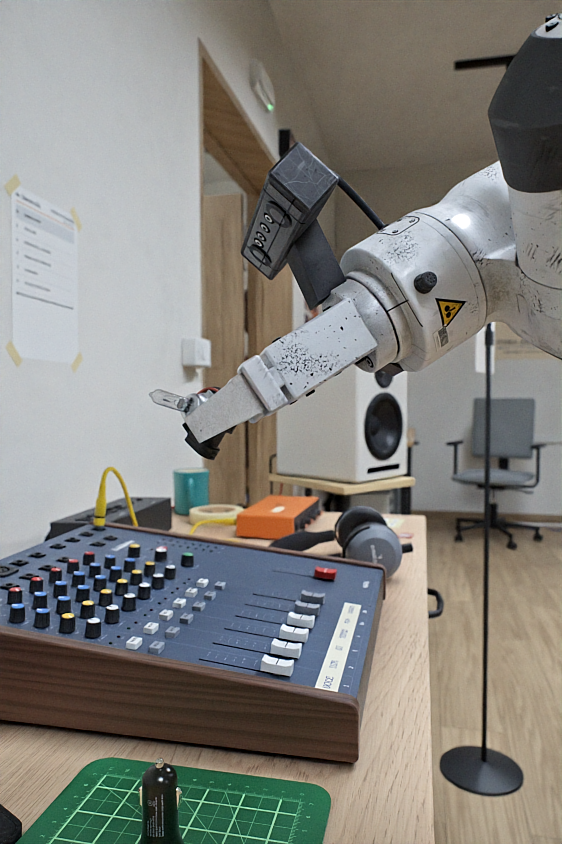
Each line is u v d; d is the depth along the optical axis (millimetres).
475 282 363
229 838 380
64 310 1229
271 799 416
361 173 5036
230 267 3391
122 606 586
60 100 1212
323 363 349
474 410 4617
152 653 504
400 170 4970
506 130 285
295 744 458
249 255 431
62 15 1217
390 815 404
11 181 1068
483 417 4569
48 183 1175
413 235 364
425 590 858
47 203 1171
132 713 485
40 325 1152
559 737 1865
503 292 370
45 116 1165
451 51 3270
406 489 3376
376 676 600
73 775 447
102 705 490
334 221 5005
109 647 499
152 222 1629
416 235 364
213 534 1199
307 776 445
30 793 427
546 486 4849
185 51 1848
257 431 3448
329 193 335
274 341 353
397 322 364
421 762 461
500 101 290
